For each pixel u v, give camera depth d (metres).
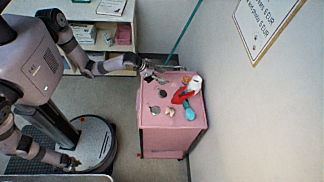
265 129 0.592
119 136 1.847
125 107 2.034
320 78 0.406
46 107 1.054
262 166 0.603
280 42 0.531
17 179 0.854
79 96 2.083
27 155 0.828
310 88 0.430
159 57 2.429
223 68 0.936
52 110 1.118
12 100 0.577
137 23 1.987
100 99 2.075
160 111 1.110
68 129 1.357
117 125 1.912
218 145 0.981
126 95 2.122
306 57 0.443
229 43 0.870
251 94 0.677
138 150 1.779
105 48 1.851
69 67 2.137
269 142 0.571
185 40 1.923
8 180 0.851
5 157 1.684
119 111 2.003
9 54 0.561
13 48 0.575
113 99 2.083
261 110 0.615
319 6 0.413
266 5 0.583
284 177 0.507
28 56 0.611
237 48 0.790
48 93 0.752
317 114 0.412
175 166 1.713
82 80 2.210
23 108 0.921
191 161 1.560
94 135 1.568
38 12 0.760
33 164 1.653
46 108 1.055
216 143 1.010
